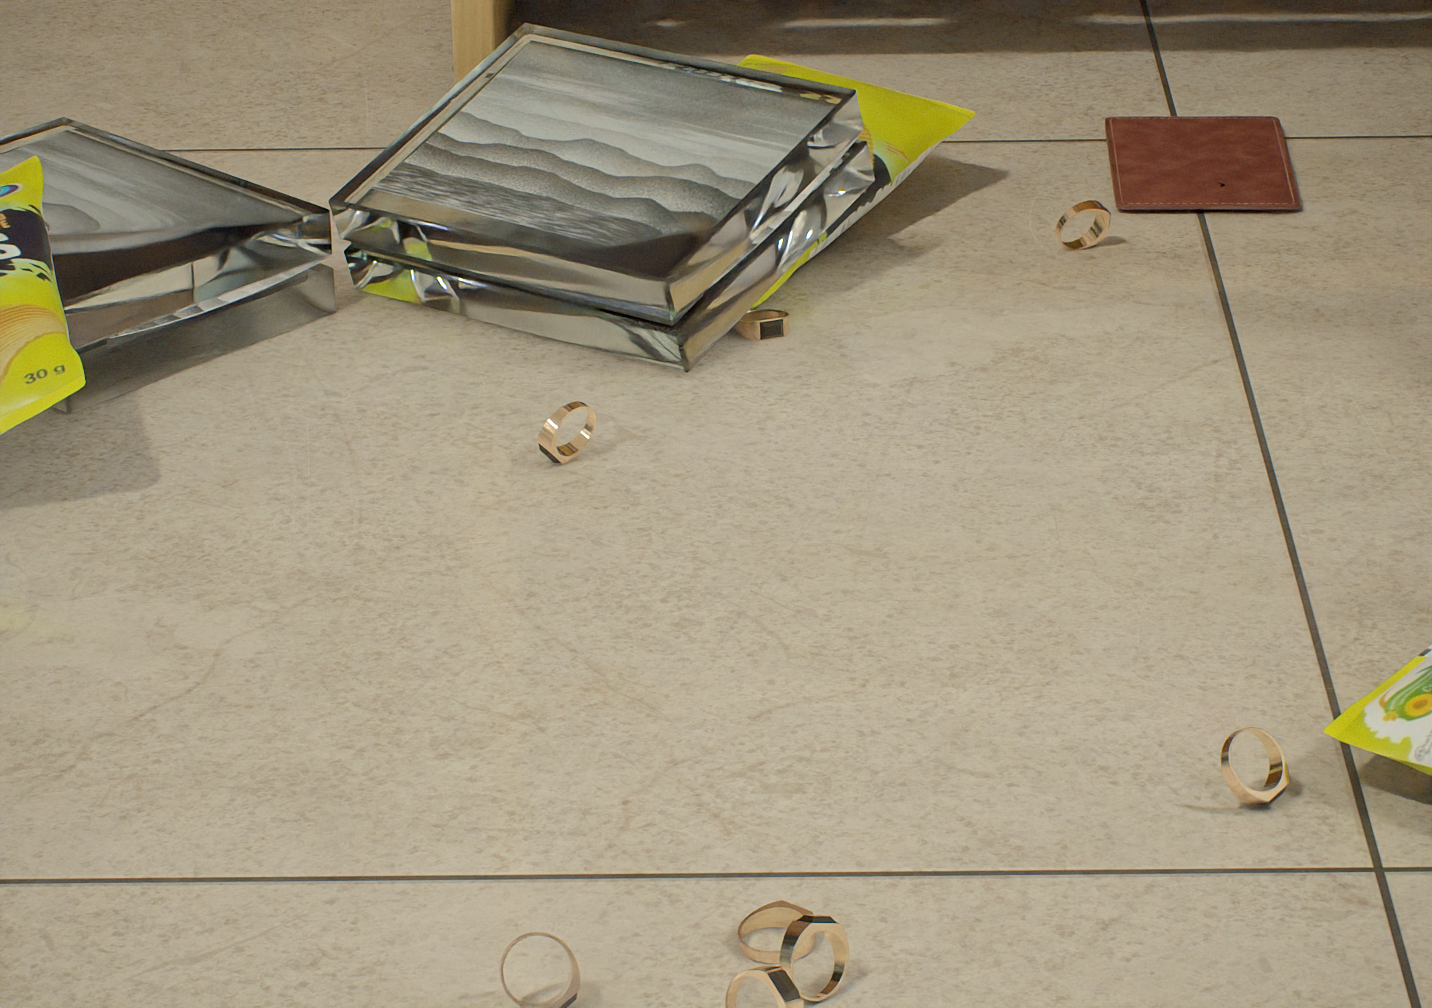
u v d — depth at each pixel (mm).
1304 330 1506
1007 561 1332
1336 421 1431
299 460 1414
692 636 1287
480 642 1285
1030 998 1089
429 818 1183
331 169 1678
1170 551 1337
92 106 1754
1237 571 1323
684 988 1096
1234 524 1355
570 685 1257
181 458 1417
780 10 1859
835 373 1476
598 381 1473
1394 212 1615
